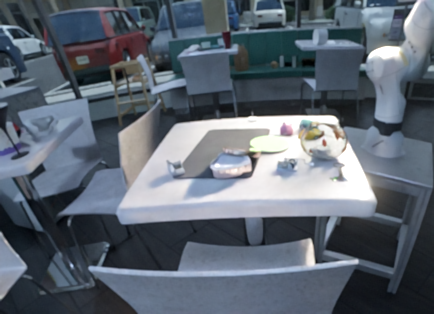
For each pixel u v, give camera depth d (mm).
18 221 2057
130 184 1147
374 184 1070
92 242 1868
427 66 896
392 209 1885
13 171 954
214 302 548
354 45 2404
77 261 1700
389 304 1389
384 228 1758
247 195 635
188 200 639
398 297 1413
